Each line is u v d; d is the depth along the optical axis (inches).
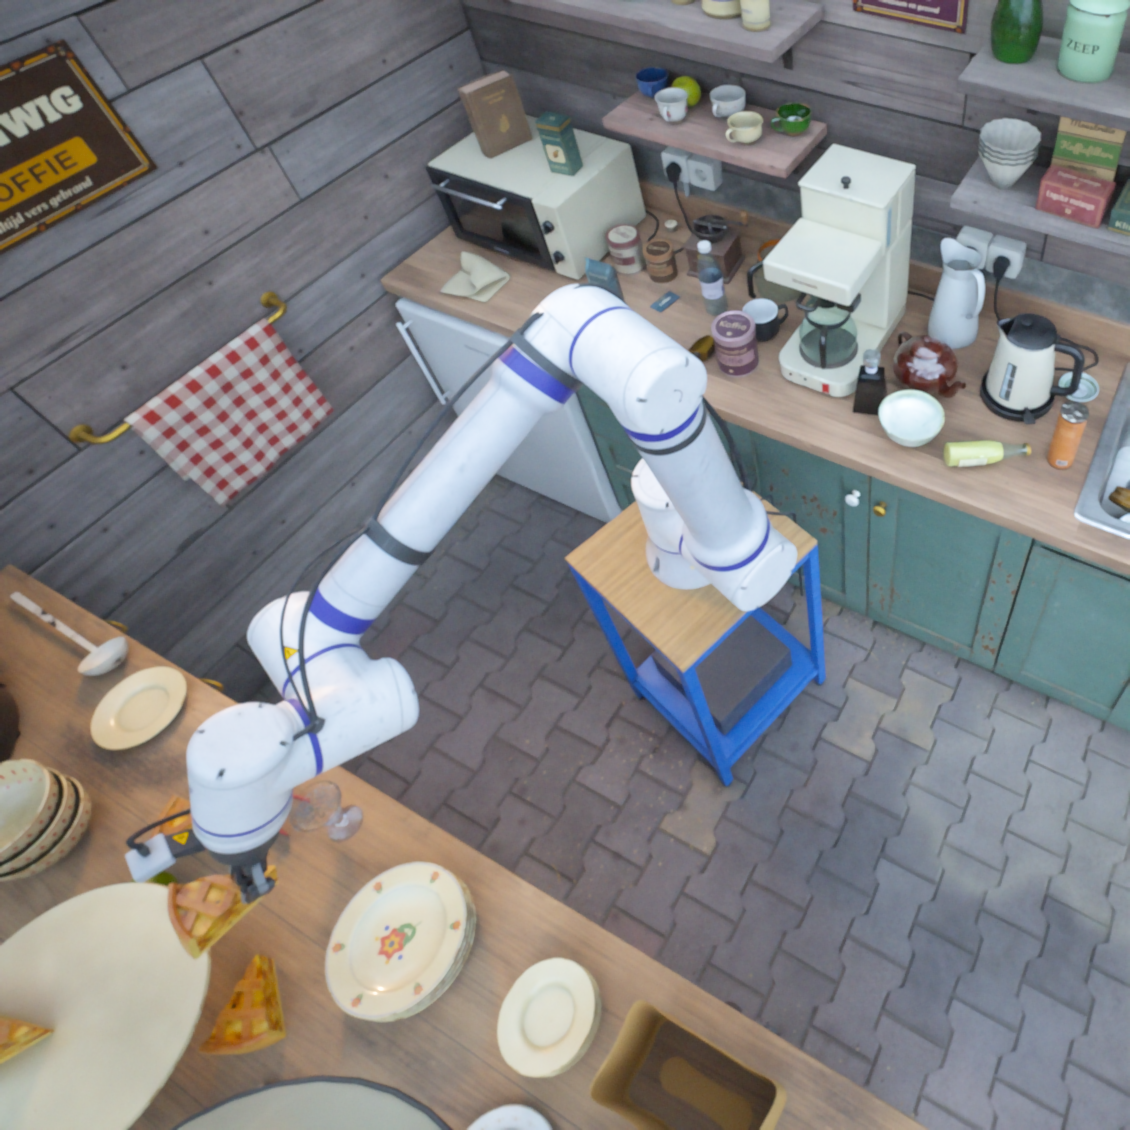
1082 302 81.86
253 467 82.13
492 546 109.44
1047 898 82.74
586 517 112.48
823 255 70.89
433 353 96.41
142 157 67.93
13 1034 41.16
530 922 50.41
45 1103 40.80
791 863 84.80
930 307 88.00
